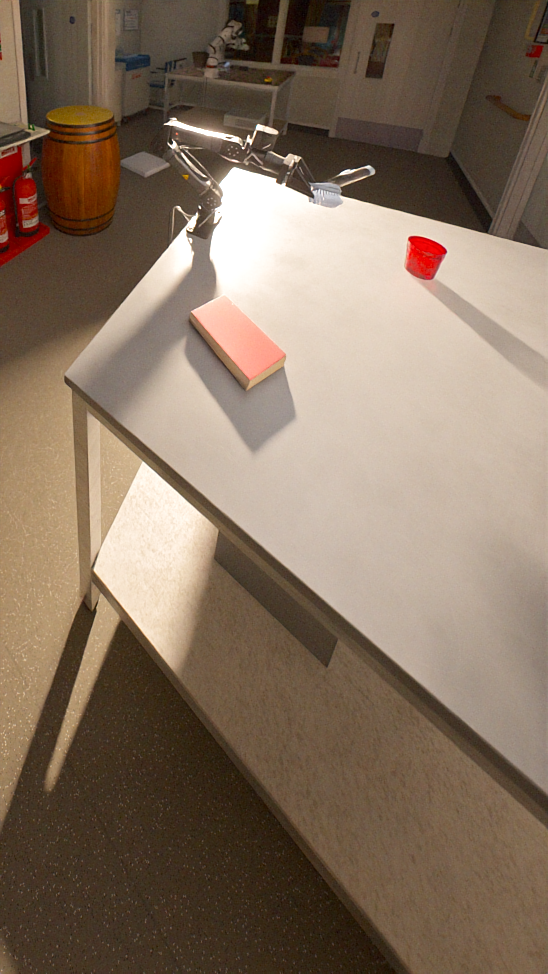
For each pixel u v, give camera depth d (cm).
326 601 42.2
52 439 128.7
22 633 88.2
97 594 91.3
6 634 88.1
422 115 391.4
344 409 62.9
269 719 66.2
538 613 41.4
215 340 73.0
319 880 63.0
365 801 59.3
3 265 218.6
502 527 48.4
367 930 52.5
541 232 208.8
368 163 371.5
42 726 76.7
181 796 69.8
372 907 52.2
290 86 437.7
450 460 55.7
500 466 54.9
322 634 70.1
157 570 84.0
